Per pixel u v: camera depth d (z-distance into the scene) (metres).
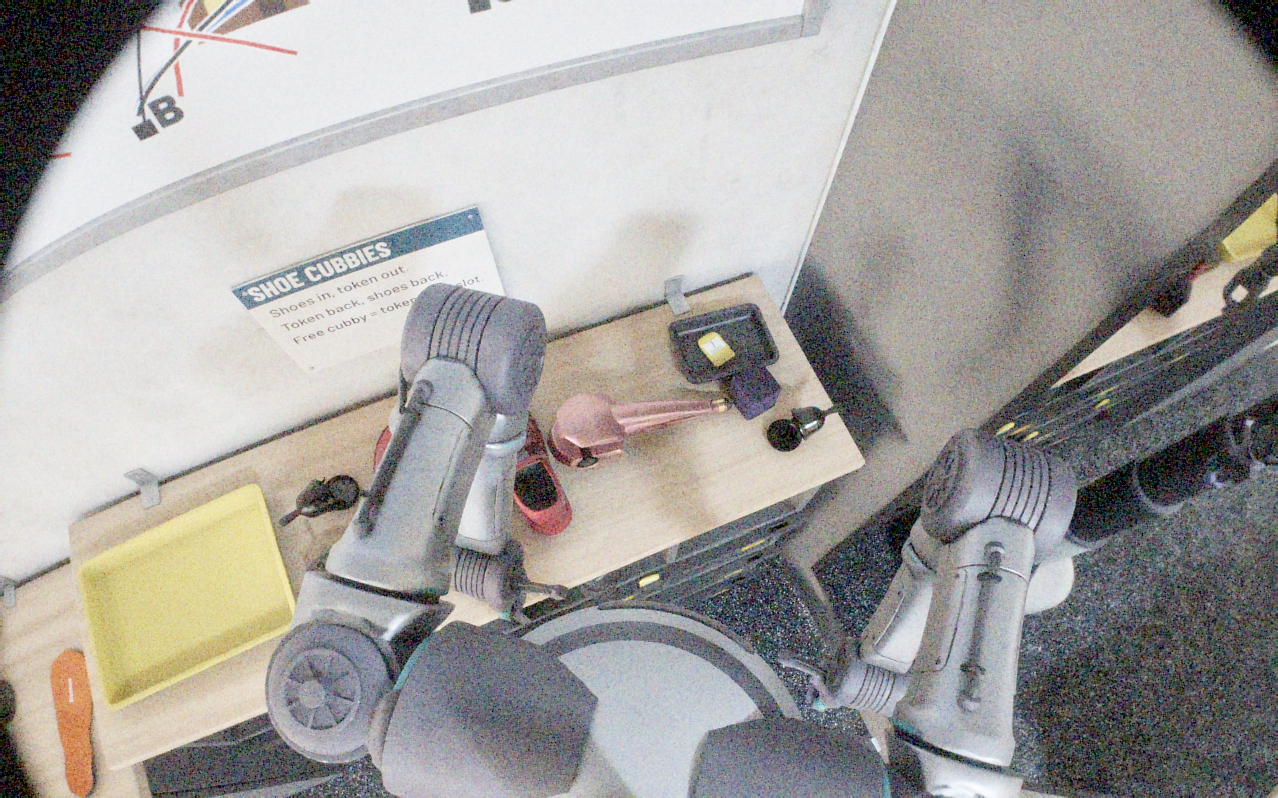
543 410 0.976
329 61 0.489
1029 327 0.696
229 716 0.791
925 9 0.635
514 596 0.658
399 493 0.380
